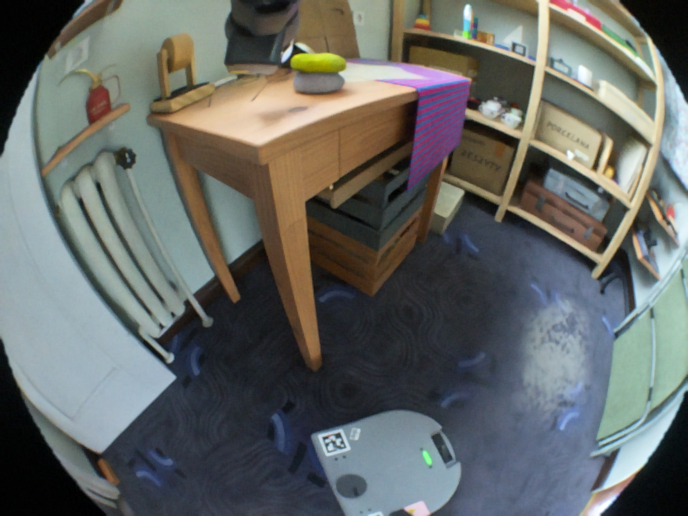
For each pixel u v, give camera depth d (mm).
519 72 1111
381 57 1159
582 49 688
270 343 881
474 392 751
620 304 931
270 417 692
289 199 374
